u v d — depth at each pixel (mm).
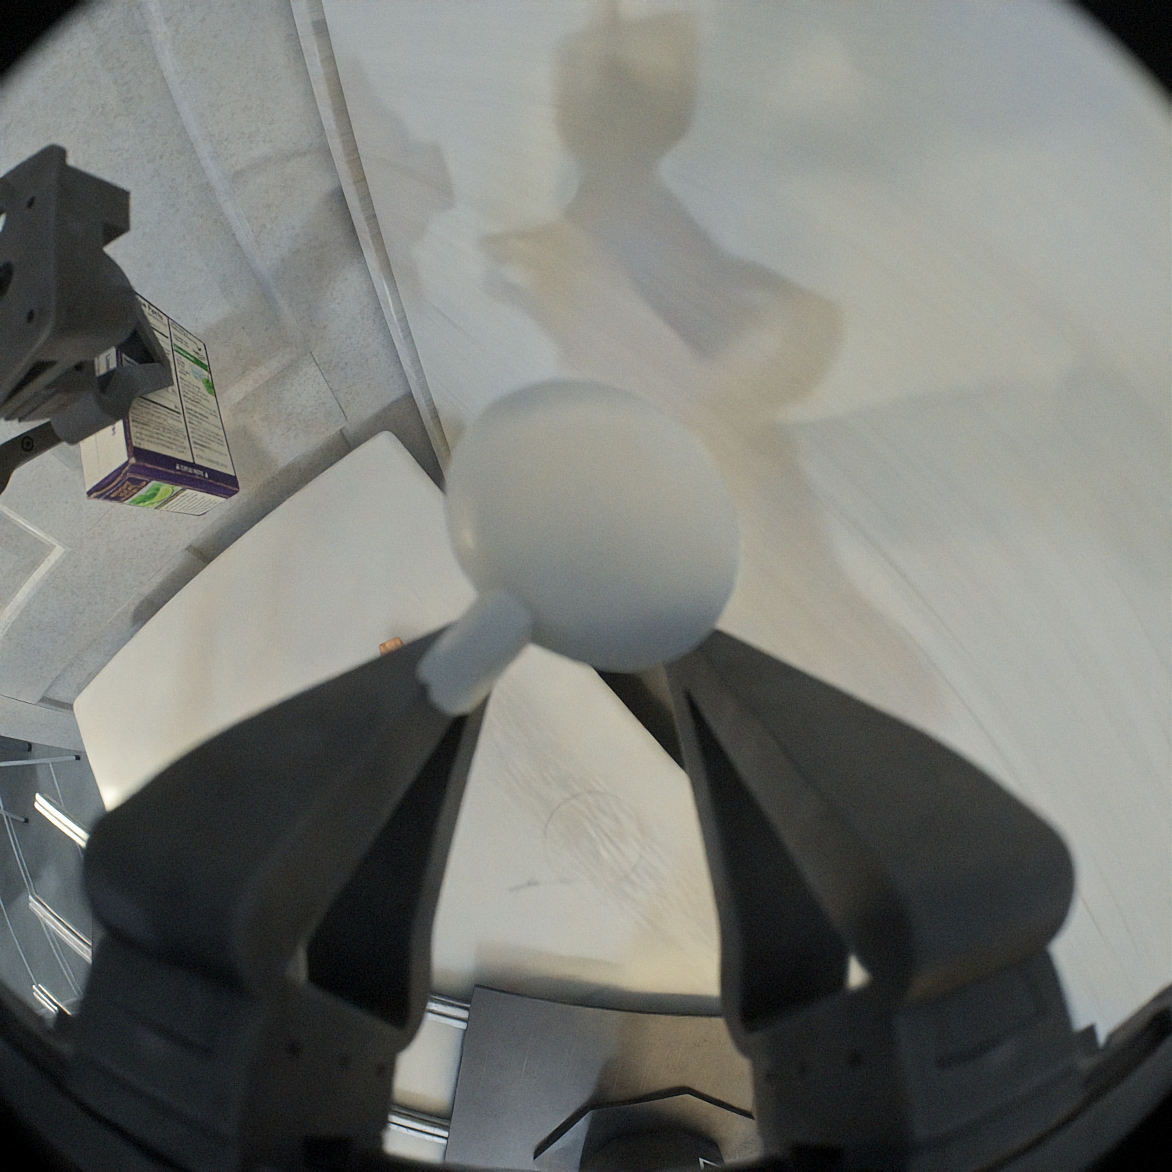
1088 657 122
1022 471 116
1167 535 77
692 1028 321
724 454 246
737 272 161
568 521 57
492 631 60
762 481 235
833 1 55
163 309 331
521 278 277
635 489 56
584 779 421
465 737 78
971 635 174
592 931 375
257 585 476
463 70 162
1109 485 90
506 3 112
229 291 374
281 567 484
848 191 104
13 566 351
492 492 57
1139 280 51
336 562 486
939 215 87
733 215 142
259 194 309
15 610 380
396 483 518
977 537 147
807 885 59
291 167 308
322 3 157
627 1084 301
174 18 109
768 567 279
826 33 65
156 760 407
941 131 68
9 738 1032
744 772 57
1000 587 148
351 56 197
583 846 402
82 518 404
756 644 351
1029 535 126
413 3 132
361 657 454
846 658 266
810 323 152
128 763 402
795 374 175
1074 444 95
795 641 303
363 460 529
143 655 445
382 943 55
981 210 76
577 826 407
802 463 204
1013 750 180
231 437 510
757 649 72
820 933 55
